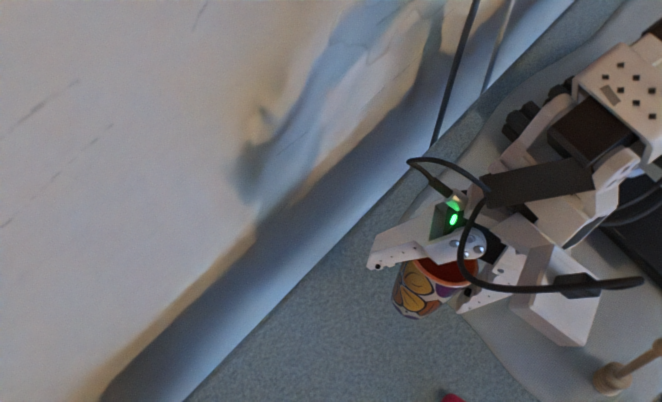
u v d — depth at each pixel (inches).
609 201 12.93
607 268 21.14
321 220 29.41
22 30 11.26
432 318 20.53
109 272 18.11
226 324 28.03
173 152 16.94
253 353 20.19
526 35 37.52
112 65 13.36
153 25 13.57
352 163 28.00
